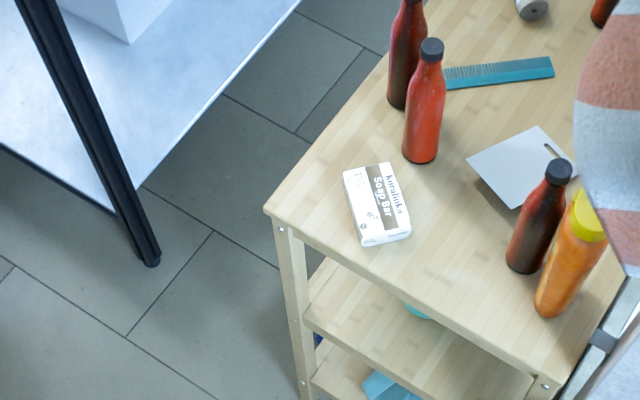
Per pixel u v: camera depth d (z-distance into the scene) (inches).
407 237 41.93
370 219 40.94
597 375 40.61
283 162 80.68
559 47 46.99
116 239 77.09
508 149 43.34
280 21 76.37
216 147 81.34
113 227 77.61
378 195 41.52
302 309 53.17
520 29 47.51
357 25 87.77
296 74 85.06
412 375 52.10
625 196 26.39
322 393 65.93
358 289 54.50
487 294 40.67
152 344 72.86
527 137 44.09
